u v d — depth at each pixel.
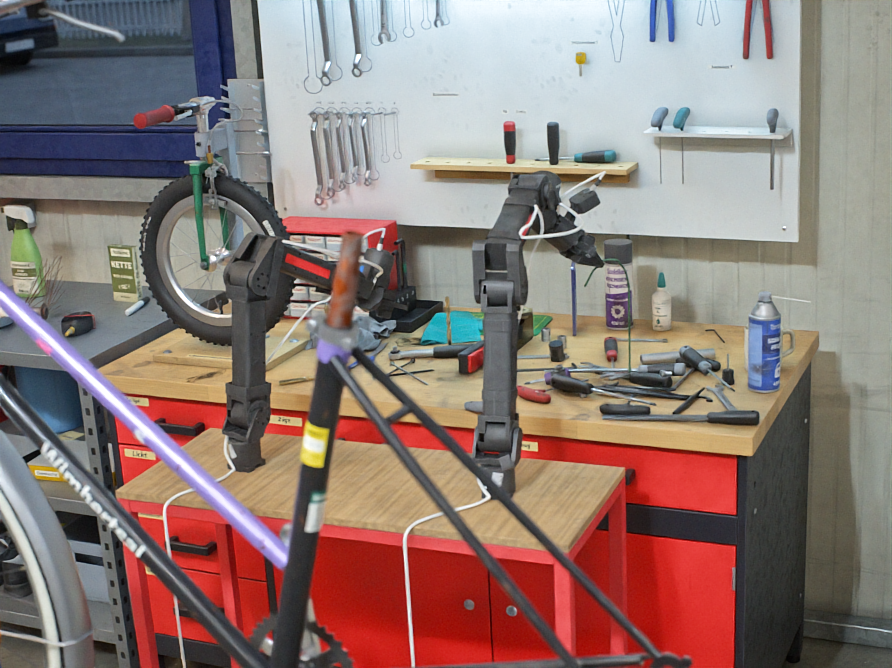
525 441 2.933
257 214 3.187
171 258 4.159
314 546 1.613
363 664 3.274
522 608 1.440
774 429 2.981
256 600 3.342
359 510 2.596
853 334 3.438
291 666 1.677
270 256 2.727
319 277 2.850
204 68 3.771
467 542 1.455
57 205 4.267
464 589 3.102
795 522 3.307
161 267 3.346
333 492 2.681
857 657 3.550
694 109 3.252
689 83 3.238
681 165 3.304
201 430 3.234
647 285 3.609
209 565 3.367
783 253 3.447
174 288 3.350
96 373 1.691
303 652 1.760
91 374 1.688
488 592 3.080
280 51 3.622
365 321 3.451
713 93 3.224
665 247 3.560
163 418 3.282
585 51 3.311
